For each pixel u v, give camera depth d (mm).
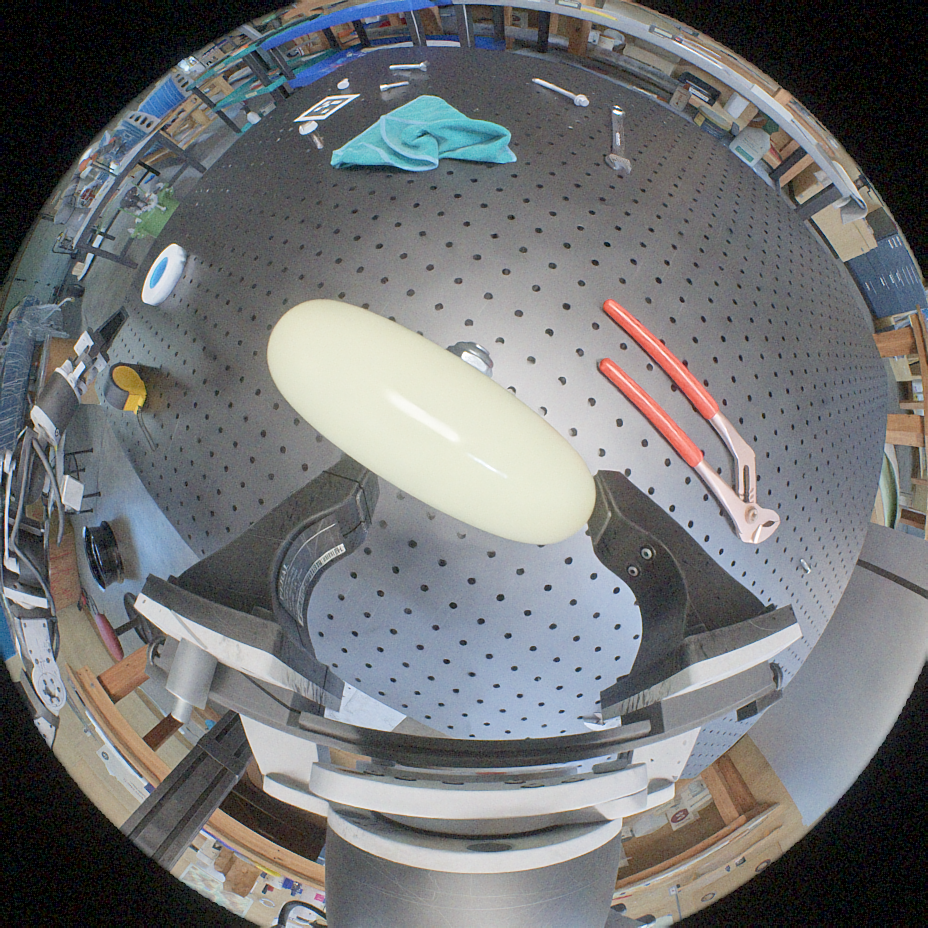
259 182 205
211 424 232
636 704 53
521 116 180
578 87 161
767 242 170
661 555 76
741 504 191
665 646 59
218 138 816
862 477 180
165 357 231
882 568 221
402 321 213
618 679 72
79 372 109
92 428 1085
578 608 223
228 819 265
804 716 272
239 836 224
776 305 181
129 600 1078
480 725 241
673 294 194
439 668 236
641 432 208
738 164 151
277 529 74
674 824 656
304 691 50
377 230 206
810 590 205
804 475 196
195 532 244
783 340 187
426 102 180
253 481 232
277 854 239
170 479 242
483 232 201
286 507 81
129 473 1057
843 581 195
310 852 543
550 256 200
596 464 213
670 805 779
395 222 205
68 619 961
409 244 206
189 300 223
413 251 207
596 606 222
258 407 226
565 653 227
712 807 624
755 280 181
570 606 223
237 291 218
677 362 188
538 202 195
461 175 196
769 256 173
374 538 228
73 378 103
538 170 190
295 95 181
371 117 188
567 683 230
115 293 987
